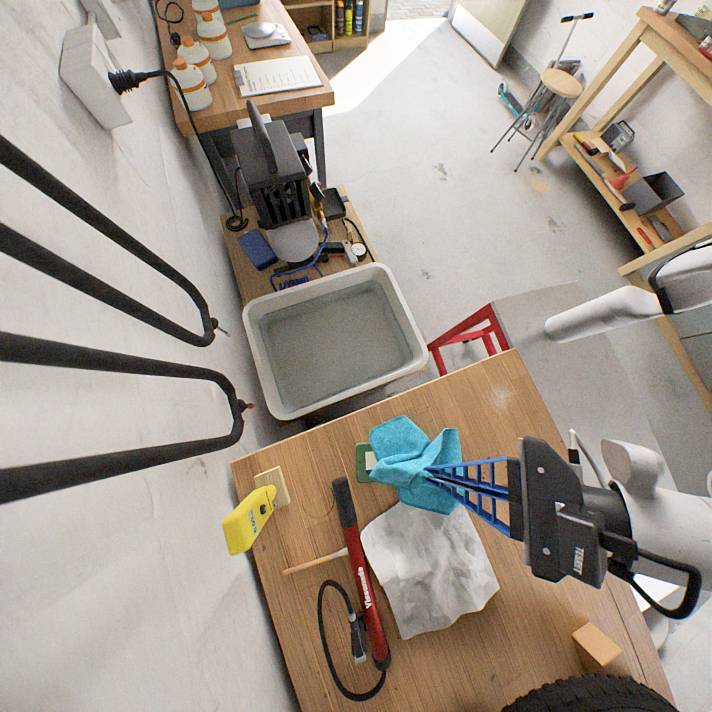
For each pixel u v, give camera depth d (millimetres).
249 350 688
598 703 220
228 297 664
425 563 302
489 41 1993
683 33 900
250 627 273
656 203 1348
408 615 303
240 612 267
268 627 309
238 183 1545
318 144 876
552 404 591
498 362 402
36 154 197
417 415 373
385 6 1966
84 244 229
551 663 298
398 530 321
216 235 758
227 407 431
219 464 341
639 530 149
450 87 1956
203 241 612
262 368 546
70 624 123
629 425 589
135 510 194
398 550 311
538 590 321
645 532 147
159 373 186
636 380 1364
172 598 194
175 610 192
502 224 1590
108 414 201
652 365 1397
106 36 375
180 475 259
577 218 1657
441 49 2118
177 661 174
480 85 1998
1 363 136
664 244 1414
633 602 321
